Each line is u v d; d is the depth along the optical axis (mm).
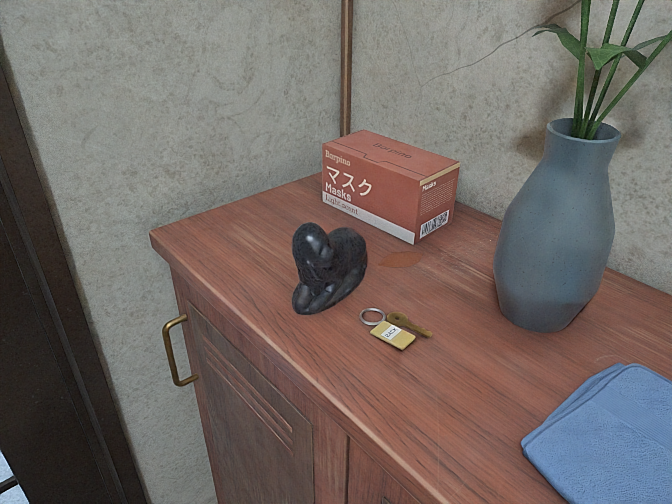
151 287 792
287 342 516
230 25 700
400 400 455
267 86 778
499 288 532
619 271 626
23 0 541
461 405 451
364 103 860
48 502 945
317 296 554
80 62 600
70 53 589
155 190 729
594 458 386
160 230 697
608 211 462
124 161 682
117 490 1015
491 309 561
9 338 771
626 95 551
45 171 624
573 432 406
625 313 556
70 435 915
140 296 786
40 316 767
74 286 693
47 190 635
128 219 720
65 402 880
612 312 558
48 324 781
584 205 450
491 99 676
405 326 534
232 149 784
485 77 672
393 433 426
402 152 695
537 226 468
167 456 971
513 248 492
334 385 469
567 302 489
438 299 575
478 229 704
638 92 542
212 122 743
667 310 561
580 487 367
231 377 680
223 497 985
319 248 517
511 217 494
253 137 799
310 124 862
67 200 655
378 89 824
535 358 499
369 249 660
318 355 501
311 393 483
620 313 556
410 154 689
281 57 772
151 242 703
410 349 509
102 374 780
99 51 608
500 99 666
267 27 737
